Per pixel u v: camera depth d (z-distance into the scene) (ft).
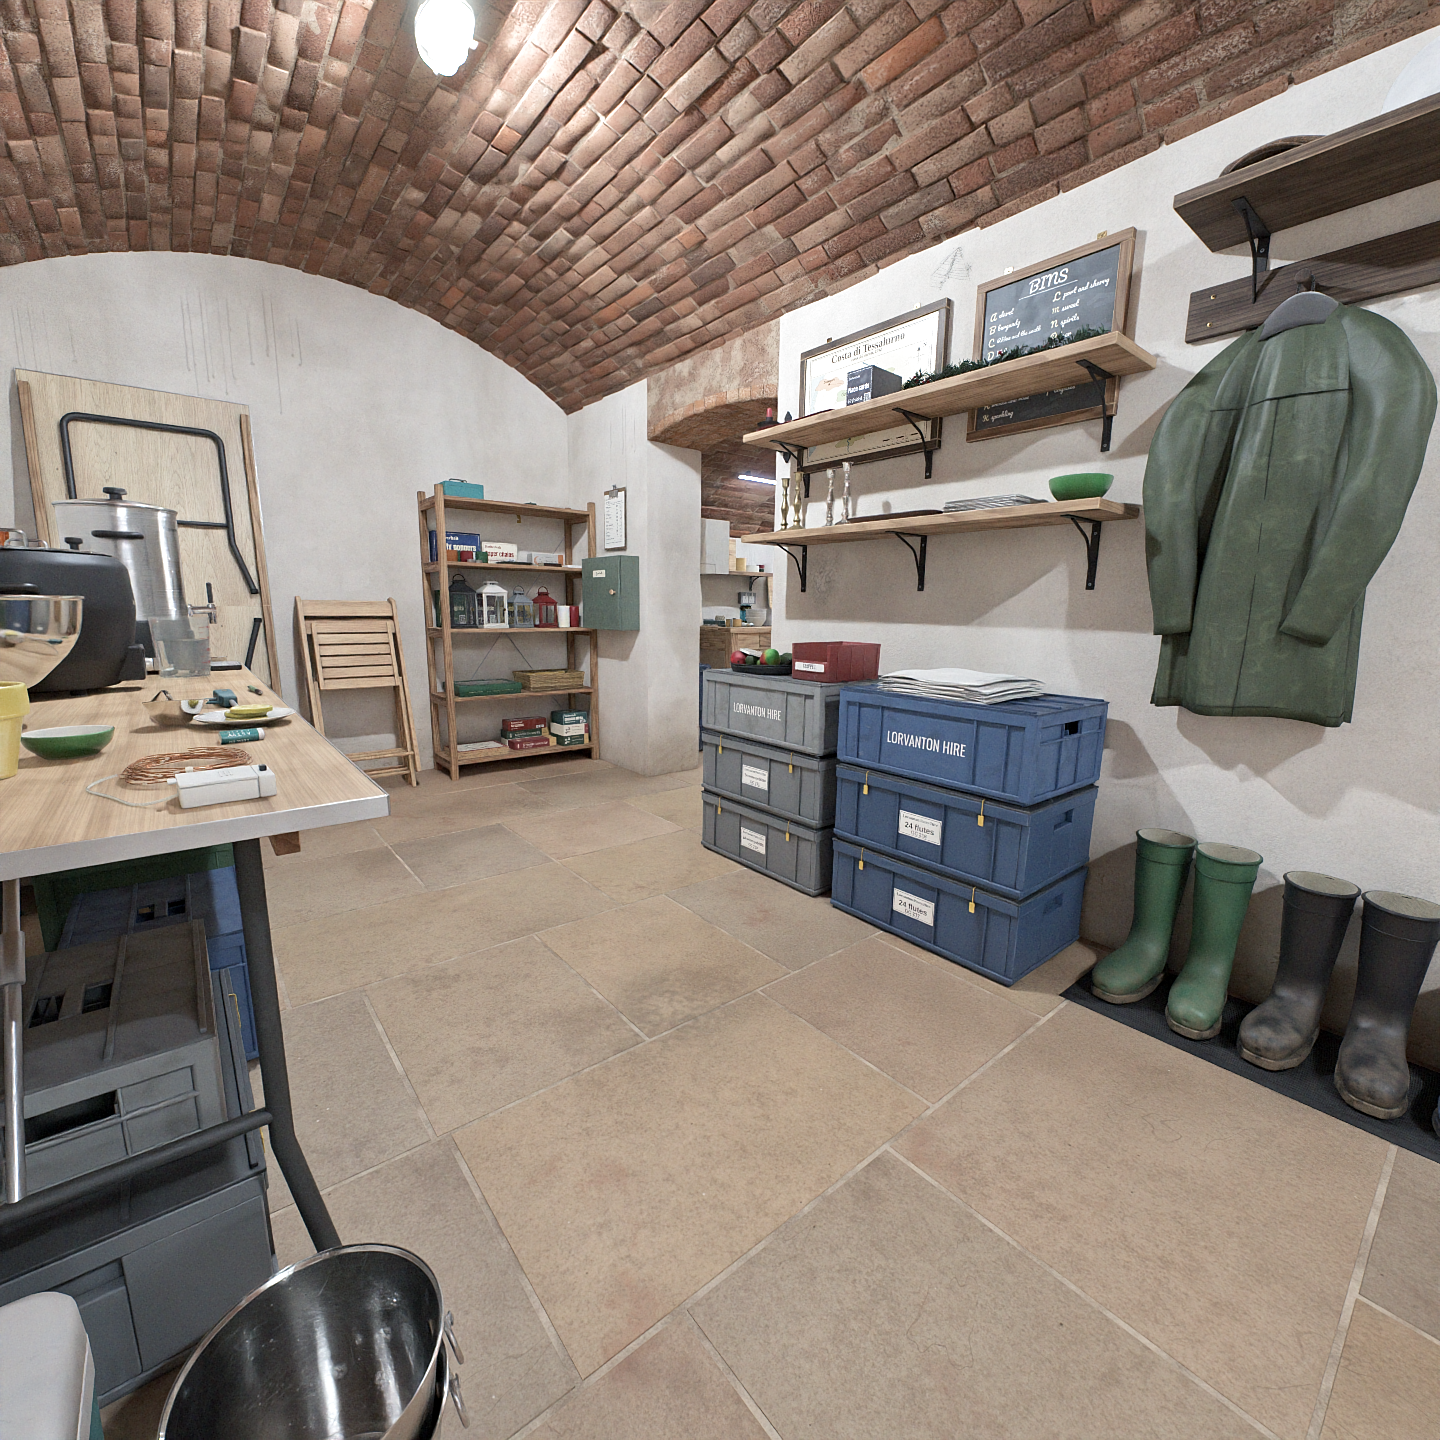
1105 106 5.159
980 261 6.431
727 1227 3.318
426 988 5.346
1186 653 5.177
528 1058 4.542
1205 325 5.074
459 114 6.797
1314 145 3.917
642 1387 2.622
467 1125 3.956
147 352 9.129
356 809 2.083
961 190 6.157
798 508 7.916
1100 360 5.246
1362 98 4.337
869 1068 4.492
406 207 8.404
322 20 5.653
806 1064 4.523
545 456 12.899
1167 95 4.946
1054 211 5.872
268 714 3.434
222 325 9.588
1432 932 4.164
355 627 10.795
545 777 11.955
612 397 11.722
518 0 5.483
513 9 5.565
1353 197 4.314
